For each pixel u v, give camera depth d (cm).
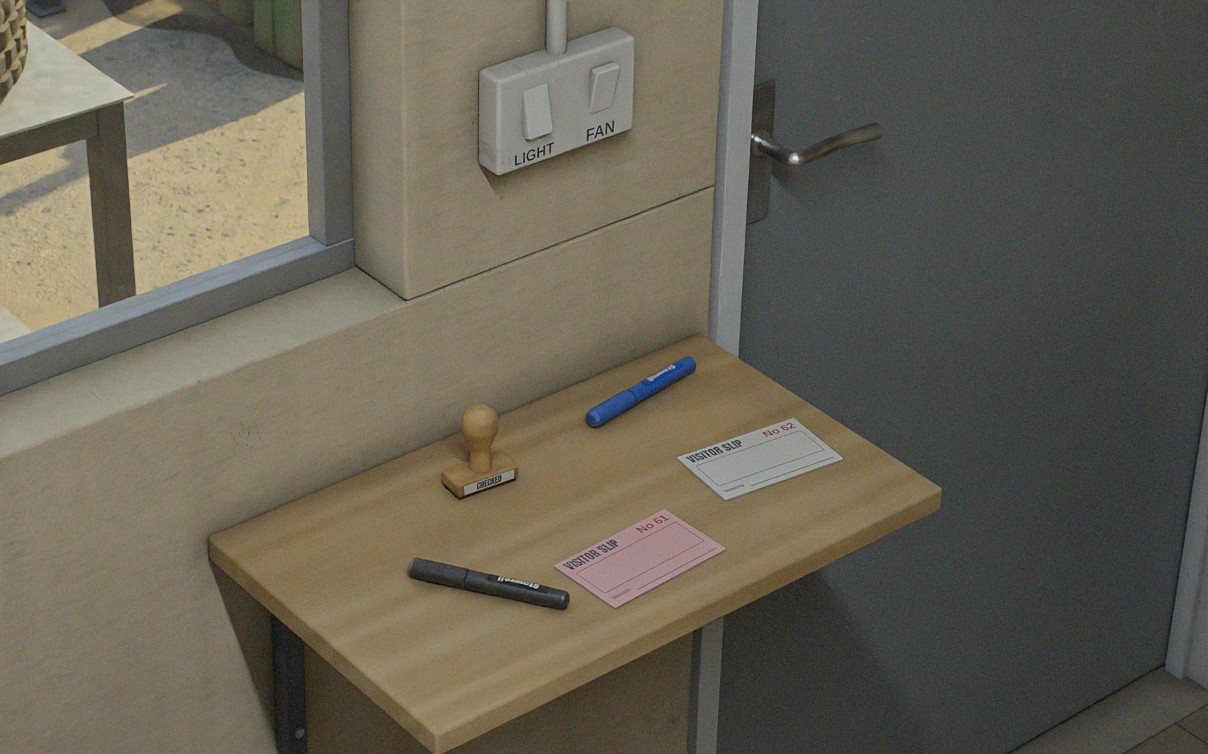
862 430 305.3
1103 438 337.6
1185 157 324.6
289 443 238.6
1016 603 339.9
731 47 257.6
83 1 542.0
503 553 235.2
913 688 332.7
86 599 230.8
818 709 321.5
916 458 314.0
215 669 243.8
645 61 247.9
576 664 222.6
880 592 320.1
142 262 455.7
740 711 311.7
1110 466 341.2
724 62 259.1
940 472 318.2
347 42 234.9
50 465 222.6
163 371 230.2
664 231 258.6
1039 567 340.0
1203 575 360.3
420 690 219.1
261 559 233.5
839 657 320.0
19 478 221.1
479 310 247.0
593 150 248.2
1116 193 318.5
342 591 230.0
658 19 246.8
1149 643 364.8
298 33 513.5
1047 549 339.5
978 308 310.1
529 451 248.6
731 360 262.8
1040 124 303.8
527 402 255.9
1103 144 313.0
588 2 240.4
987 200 303.2
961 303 307.7
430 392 247.2
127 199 372.8
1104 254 321.9
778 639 310.9
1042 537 337.7
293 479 240.6
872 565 316.9
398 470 245.4
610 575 232.6
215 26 533.9
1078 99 306.5
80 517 226.8
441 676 220.7
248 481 237.3
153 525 232.3
